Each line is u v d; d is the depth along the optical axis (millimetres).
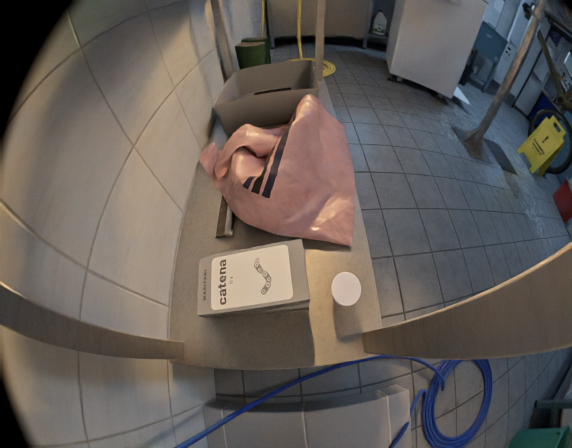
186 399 288
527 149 881
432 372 446
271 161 314
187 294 313
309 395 431
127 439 107
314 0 946
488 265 568
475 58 1436
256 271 287
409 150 757
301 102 392
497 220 652
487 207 674
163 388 231
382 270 552
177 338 282
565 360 358
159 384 224
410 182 682
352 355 288
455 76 820
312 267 338
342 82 996
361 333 301
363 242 358
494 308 59
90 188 115
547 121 557
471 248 590
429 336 113
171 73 236
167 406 225
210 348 282
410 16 595
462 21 447
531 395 353
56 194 57
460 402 403
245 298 272
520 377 397
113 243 168
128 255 201
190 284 320
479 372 432
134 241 216
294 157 332
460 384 425
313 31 1258
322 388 438
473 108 1144
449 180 708
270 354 286
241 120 445
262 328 300
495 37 743
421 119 883
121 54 87
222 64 485
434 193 671
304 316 309
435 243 590
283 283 282
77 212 96
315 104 391
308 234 349
